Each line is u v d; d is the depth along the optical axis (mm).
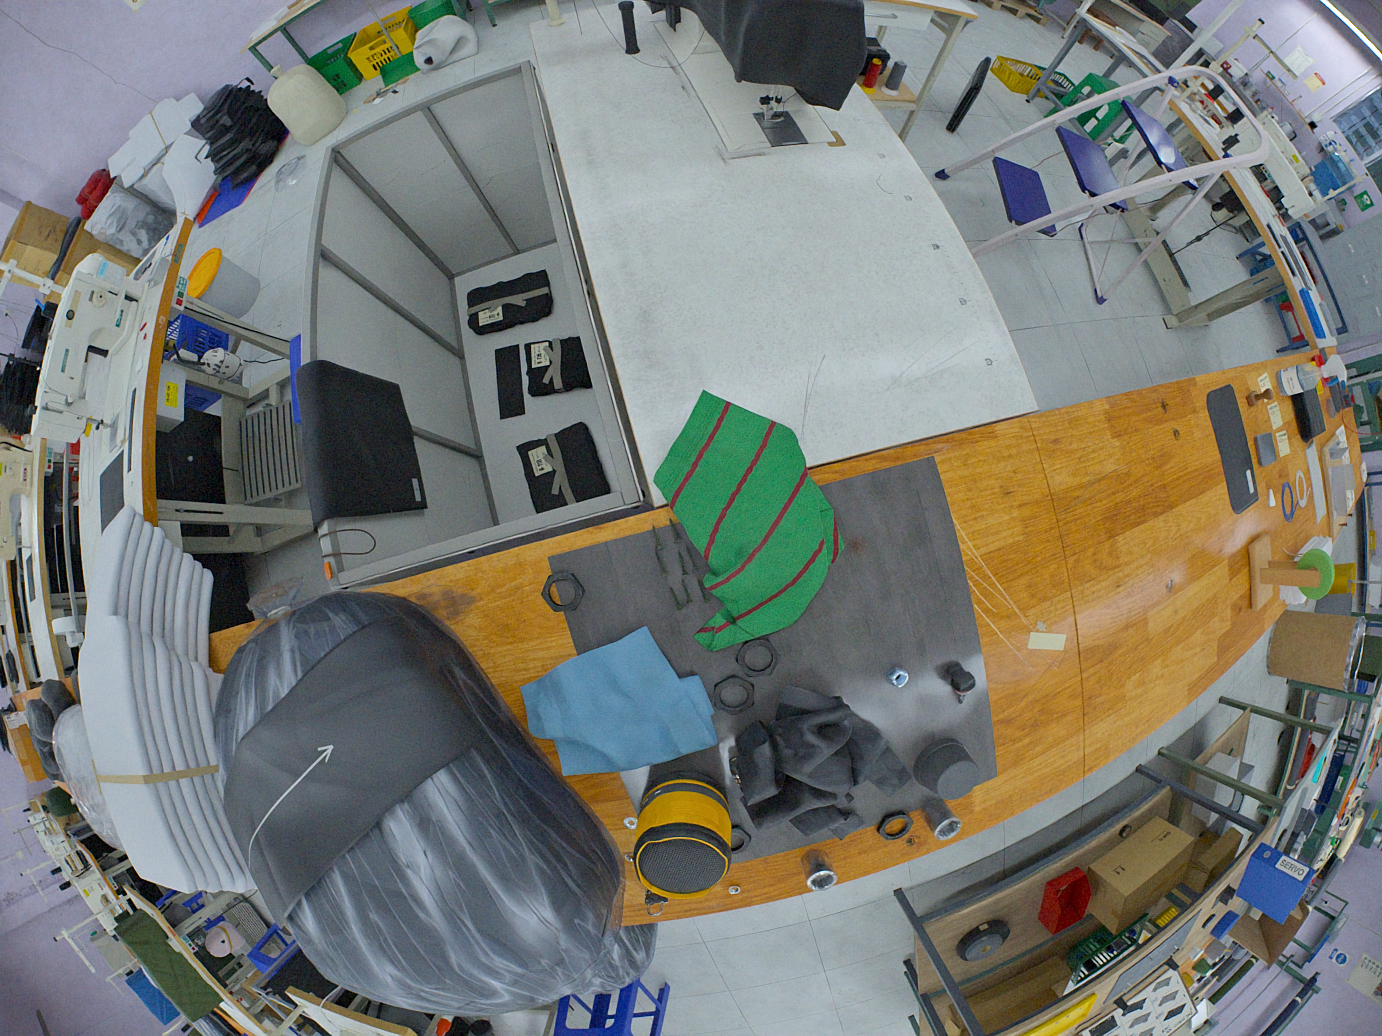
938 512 523
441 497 965
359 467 650
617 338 536
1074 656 514
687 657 520
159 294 560
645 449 530
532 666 522
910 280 536
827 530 518
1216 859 793
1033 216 1065
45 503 639
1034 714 512
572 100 555
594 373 560
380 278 839
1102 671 513
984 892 1047
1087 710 511
